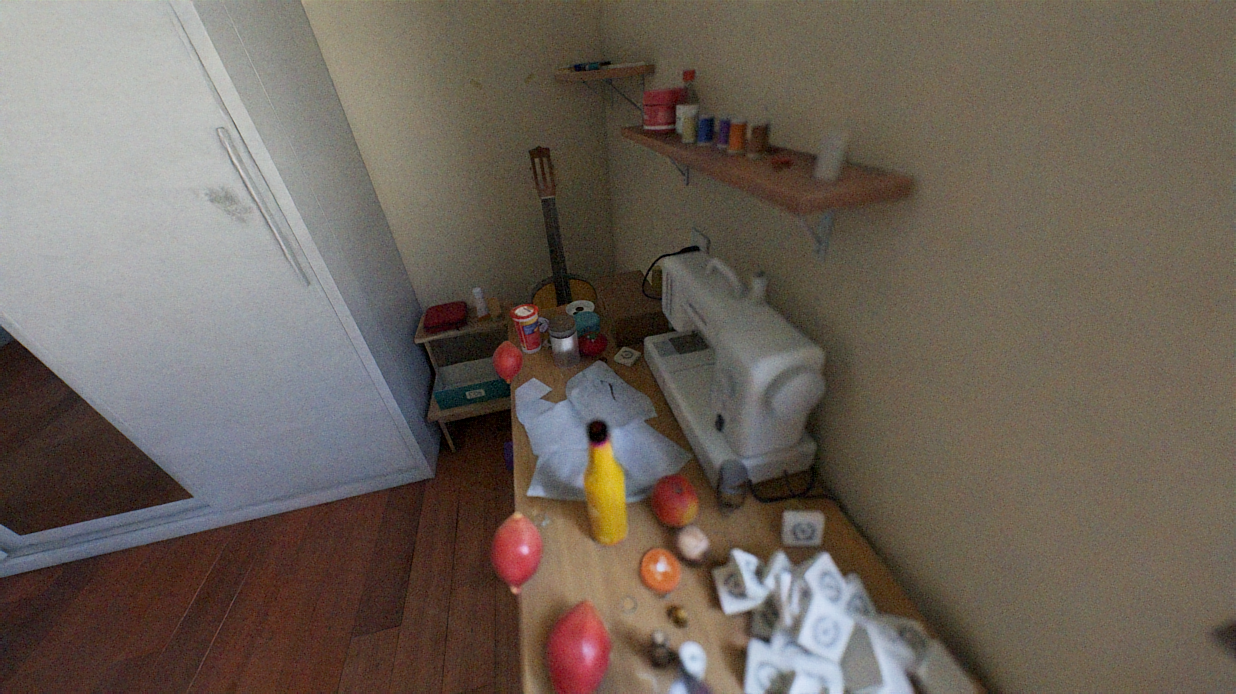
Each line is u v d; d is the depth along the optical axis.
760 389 0.491
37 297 0.959
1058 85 0.279
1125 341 0.270
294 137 1.009
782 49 0.537
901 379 0.450
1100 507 0.299
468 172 1.544
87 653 1.153
